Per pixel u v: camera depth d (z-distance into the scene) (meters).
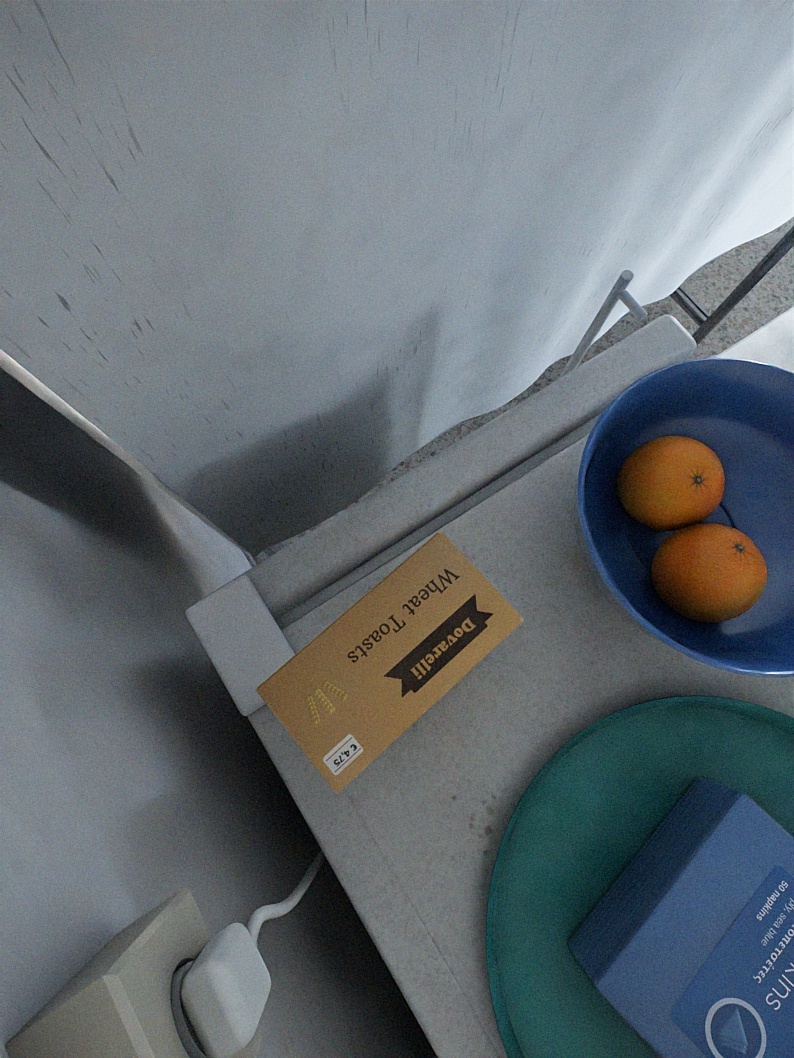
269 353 0.410
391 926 0.389
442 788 0.413
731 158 0.649
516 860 0.397
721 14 0.394
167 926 0.238
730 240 0.938
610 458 0.449
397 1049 0.506
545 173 0.443
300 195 0.305
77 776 0.310
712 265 1.977
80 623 0.422
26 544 0.416
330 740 0.304
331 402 0.531
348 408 0.566
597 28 0.343
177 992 0.218
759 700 0.429
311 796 0.411
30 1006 0.206
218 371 0.398
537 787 0.410
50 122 0.212
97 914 0.264
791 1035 0.321
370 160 0.319
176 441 0.450
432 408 0.756
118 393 0.364
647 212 0.622
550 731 0.423
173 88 0.224
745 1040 0.320
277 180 0.288
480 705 0.428
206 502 0.579
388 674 0.314
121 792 0.341
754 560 0.373
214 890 0.374
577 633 0.442
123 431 0.400
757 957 0.331
